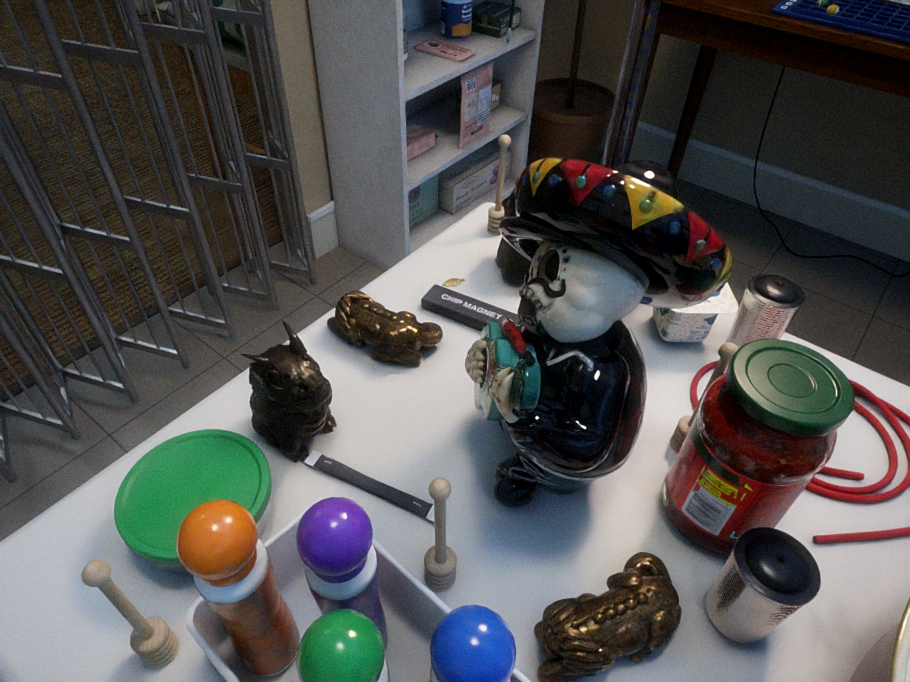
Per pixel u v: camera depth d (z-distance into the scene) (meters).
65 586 0.400
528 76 1.807
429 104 1.903
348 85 1.477
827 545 0.431
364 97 1.465
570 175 0.322
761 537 0.356
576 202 0.321
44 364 1.525
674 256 0.316
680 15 1.351
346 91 1.493
